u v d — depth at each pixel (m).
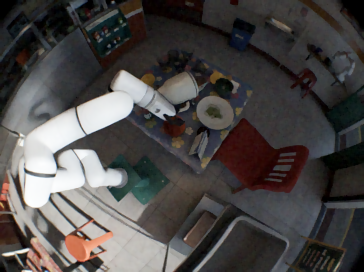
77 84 1.599
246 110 1.625
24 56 1.140
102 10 1.102
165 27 2.221
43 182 0.203
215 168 1.427
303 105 1.683
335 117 1.433
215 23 1.997
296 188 1.322
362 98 0.726
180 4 1.874
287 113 1.627
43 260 0.444
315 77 1.345
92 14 1.047
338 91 1.180
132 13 1.449
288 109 1.647
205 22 2.094
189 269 0.483
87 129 0.283
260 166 0.999
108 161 1.453
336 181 1.126
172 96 0.681
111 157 1.467
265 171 0.931
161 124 0.758
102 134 1.548
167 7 2.070
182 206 1.320
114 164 0.804
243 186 1.012
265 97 1.694
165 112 0.467
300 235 1.117
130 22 1.569
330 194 1.138
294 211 1.235
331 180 1.252
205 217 1.147
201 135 0.620
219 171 1.418
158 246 1.190
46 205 1.253
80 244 0.786
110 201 1.326
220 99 0.784
